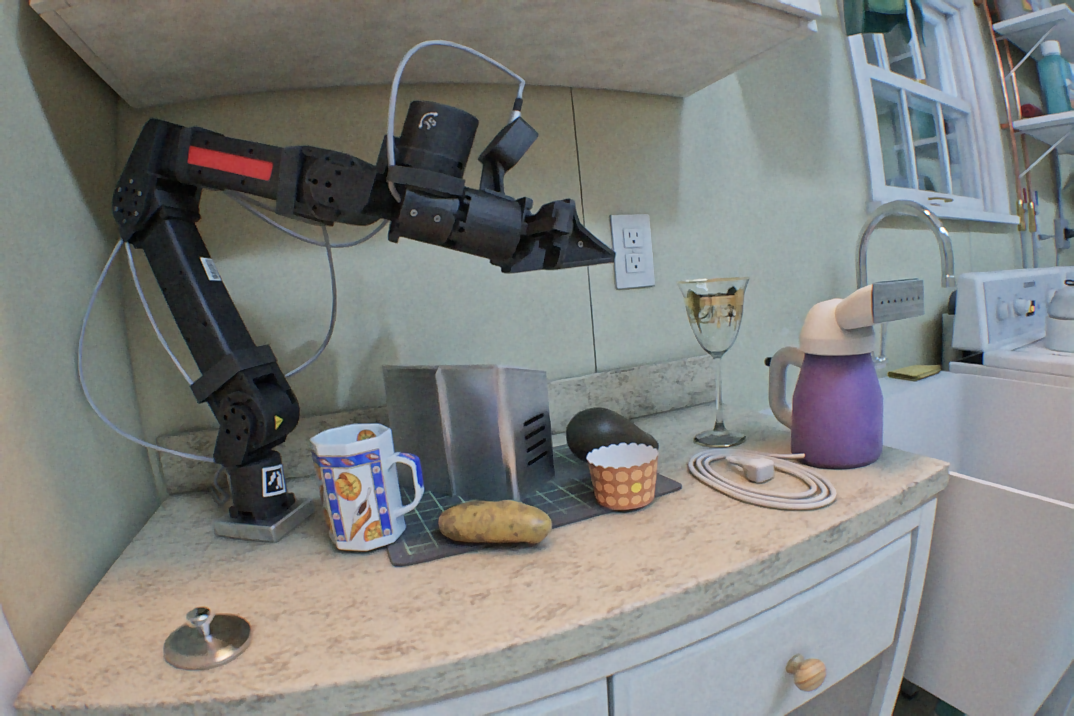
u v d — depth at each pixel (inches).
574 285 31.66
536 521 17.21
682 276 34.28
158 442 23.49
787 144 36.91
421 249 28.38
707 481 21.30
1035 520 16.34
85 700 8.75
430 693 11.79
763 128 35.97
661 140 32.99
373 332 27.85
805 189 37.83
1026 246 54.81
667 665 14.95
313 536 19.23
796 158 37.32
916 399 36.36
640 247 32.79
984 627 18.57
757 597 15.94
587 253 19.21
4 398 11.91
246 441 18.25
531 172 30.16
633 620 13.68
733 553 15.65
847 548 17.48
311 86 25.08
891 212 32.62
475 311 29.72
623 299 32.88
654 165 32.94
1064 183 61.56
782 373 25.51
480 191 18.10
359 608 14.23
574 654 13.12
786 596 16.48
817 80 37.85
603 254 19.63
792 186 37.30
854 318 19.09
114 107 21.16
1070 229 58.00
